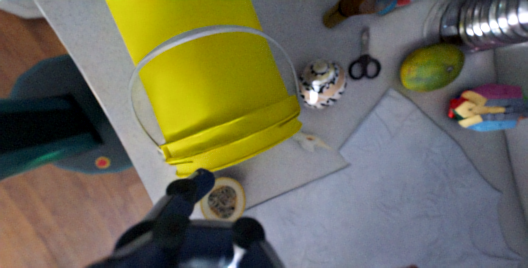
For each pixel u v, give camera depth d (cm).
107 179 116.6
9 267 115.7
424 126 41.5
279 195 38.5
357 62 36.9
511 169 46.5
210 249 7.5
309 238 40.7
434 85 34.8
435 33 37.9
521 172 45.4
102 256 122.4
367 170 40.9
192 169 19.5
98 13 29.8
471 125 38.6
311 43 35.5
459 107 38.8
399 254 44.7
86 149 86.1
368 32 36.7
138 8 17.9
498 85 37.8
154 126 33.0
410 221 44.1
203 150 18.5
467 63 41.3
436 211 44.8
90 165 91.8
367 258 43.6
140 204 121.7
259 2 33.1
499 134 44.9
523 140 43.1
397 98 39.5
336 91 31.6
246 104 18.4
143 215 122.9
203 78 17.7
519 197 47.8
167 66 18.0
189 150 19.0
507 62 40.7
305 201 39.4
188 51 17.6
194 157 19.0
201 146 18.5
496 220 47.5
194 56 17.6
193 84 17.8
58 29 29.4
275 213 38.6
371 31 37.1
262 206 38.1
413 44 38.9
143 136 33.0
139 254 6.7
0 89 104.0
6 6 91.2
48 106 76.8
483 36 33.5
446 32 35.8
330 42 36.1
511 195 47.5
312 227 40.4
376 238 43.3
